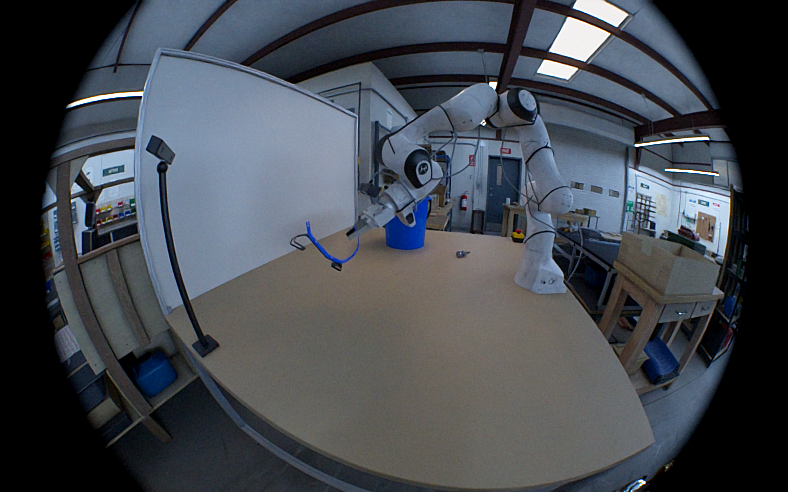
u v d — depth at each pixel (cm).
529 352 39.4
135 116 123.3
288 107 86.7
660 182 291.7
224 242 67.5
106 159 91.9
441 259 99.3
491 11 162.2
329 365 38.5
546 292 64.1
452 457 19.9
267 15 150.8
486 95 48.7
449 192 514.3
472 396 30.9
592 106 342.1
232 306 54.1
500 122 57.7
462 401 30.1
